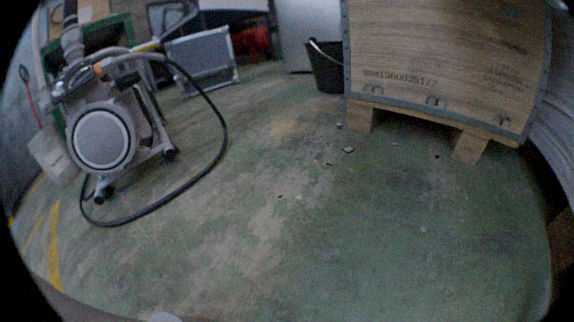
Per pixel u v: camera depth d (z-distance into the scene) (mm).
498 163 291
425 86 307
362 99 428
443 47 234
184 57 954
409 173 331
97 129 228
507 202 198
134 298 122
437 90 293
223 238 252
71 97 159
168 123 777
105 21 356
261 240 248
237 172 396
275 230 263
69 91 134
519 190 204
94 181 403
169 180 389
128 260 185
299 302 161
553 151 117
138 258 195
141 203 319
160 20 1745
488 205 214
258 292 175
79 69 143
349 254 215
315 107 676
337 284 178
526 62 119
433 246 193
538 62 94
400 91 351
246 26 2541
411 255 192
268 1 2180
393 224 243
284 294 172
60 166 338
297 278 192
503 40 136
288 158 422
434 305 116
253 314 145
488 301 76
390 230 235
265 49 2785
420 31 244
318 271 198
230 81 1293
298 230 260
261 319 139
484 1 114
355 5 284
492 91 208
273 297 168
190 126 682
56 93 107
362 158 392
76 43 123
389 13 257
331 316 140
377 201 288
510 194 209
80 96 180
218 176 389
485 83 211
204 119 726
